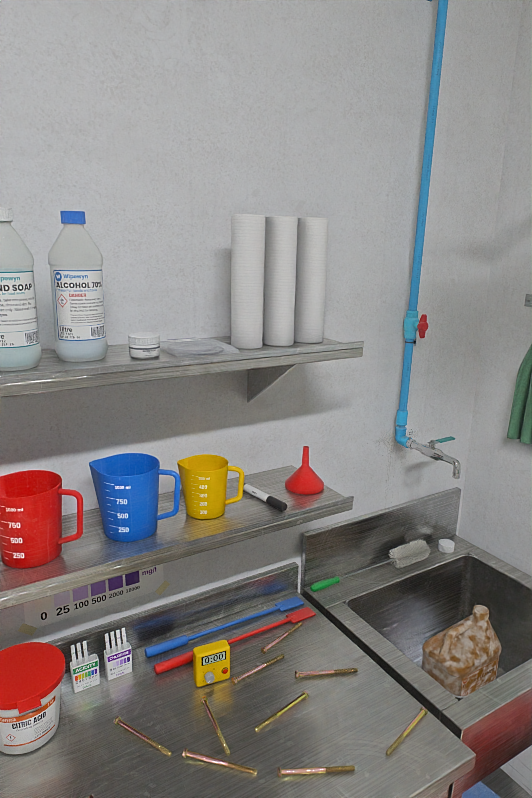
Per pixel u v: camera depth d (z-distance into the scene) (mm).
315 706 1150
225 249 1210
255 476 1363
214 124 1134
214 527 1118
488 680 1467
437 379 1655
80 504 976
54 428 1110
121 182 1068
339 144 1296
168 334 1188
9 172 969
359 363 1483
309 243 1131
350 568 1615
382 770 1014
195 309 1207
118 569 980
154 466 1108
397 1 1288
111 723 1100
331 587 1547
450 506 1790
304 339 1182
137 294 1134
